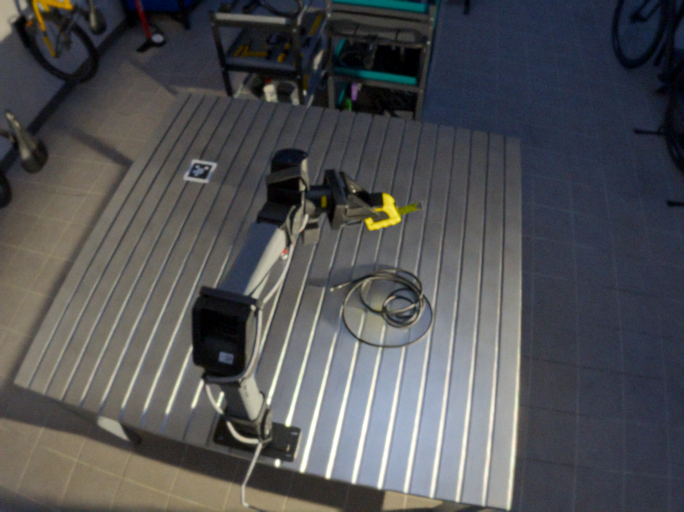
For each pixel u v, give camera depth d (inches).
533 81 113.30
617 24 120.23
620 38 127.80
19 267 82.89
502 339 43.96
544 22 130.33
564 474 63.26
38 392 40.58
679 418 66.84
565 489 62.05
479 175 55.45
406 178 55.11
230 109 62.13
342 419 40.40
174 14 132.44
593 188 93.58
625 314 77.52
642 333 75.42
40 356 42.60
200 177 55.31
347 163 56.42
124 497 61.41
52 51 91.71
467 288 47.04
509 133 102.26
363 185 54.50
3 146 94.88
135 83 113.33
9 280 81.26
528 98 109.38
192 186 54.55
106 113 107.07
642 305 78.43
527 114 106.04
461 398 40.88
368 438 39.03
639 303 78.66
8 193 72.79
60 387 40.94
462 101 108.14
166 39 124.50
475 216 52.05
